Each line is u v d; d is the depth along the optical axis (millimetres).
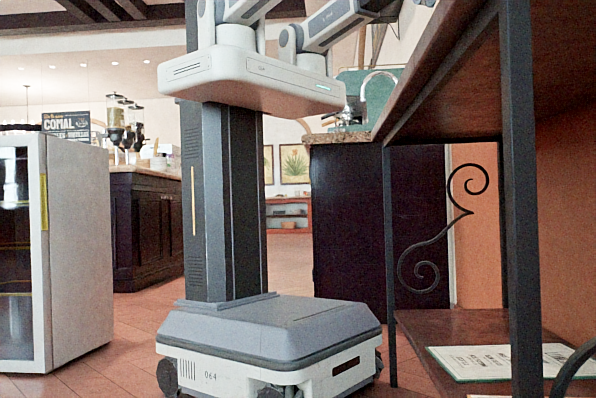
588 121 1062
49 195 1761
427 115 1130
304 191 12029
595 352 439
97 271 2039
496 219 1676
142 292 3528
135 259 3585
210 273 1494
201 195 1503
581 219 1105
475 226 1924
